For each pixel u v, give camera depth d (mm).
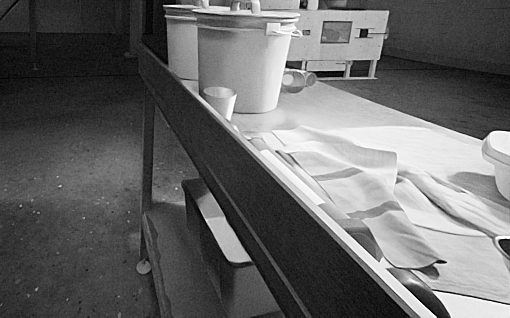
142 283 1307
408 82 4722
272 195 344
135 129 2690
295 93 942
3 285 1316
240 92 748
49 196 1805
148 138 1237
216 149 487
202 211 1245
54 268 1368
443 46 6086
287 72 995
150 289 1286
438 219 443
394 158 516
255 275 890
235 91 679
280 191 330
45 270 1361
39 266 1379
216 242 924
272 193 344
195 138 581
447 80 4961
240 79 740
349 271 254
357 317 256
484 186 542
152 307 1224
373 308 242
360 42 4689
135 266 1379
